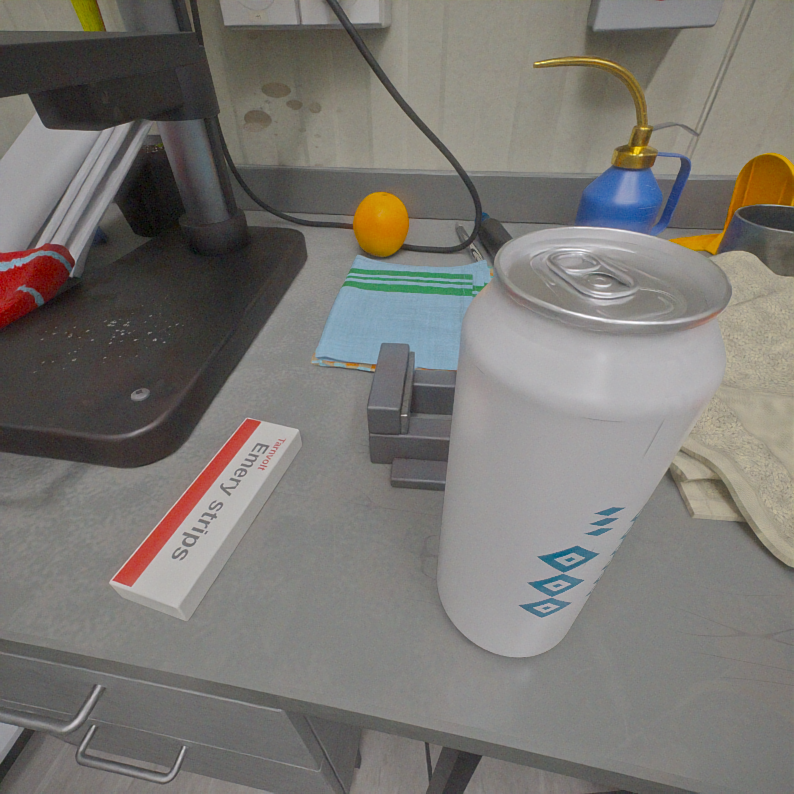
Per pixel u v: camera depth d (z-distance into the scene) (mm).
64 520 257
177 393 294
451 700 186
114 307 384
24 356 330
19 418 279
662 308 100
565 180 555
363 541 242
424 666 196
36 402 290
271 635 207
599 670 193
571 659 197
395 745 854
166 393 295
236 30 533
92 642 207
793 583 221
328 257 527
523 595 154
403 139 575
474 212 599
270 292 420
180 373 311
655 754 172
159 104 350
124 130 459
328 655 200
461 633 206
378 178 594
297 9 471
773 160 449
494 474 125
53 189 446
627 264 117
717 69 479
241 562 234
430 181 584
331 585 224
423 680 192
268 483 261
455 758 487
